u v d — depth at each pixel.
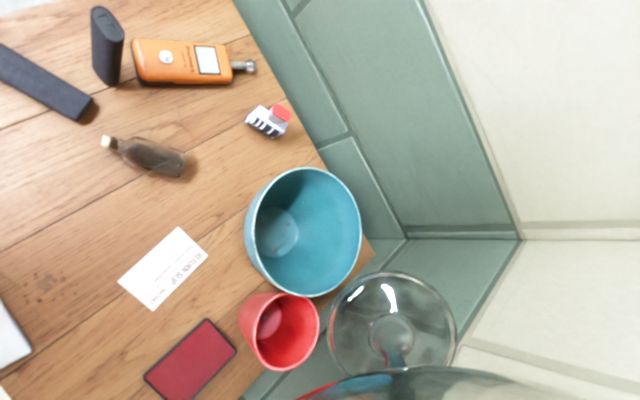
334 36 0.523
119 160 0.443
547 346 0.339
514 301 0.411
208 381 0.477
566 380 0.301
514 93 0.394
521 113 0.401
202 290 0.492
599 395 0.277
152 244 0.459
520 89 0.387
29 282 0.383
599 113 0.348
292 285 0.493
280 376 0.516
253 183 0.549
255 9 0.609
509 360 0.346
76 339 0.404
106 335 0.422
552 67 0.353
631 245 0.392
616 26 0.301
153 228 0.461
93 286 0.418
